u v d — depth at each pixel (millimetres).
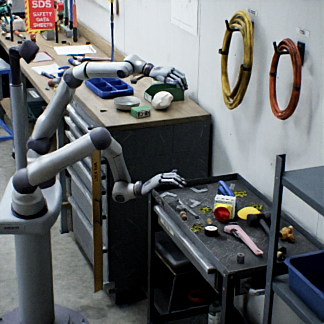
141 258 3980
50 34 5734
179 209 3165
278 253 2768
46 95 4460
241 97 3348
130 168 3750
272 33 3158
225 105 3484
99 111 3813
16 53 3116
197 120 3786
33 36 5622
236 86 3329
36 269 3466
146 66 3271
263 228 2994
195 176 3912
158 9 4357
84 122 3982
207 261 2811
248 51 3226
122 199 3207
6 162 5865
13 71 3158
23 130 3264
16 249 3461
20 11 6610
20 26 6023
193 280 4072
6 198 3374
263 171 3397
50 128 3466
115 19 5139
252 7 3292
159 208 3223
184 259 3635
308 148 3008
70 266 4411
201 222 3082
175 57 4208
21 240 3411
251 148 3479
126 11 4900
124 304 4028
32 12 5913
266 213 3061
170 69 3232
